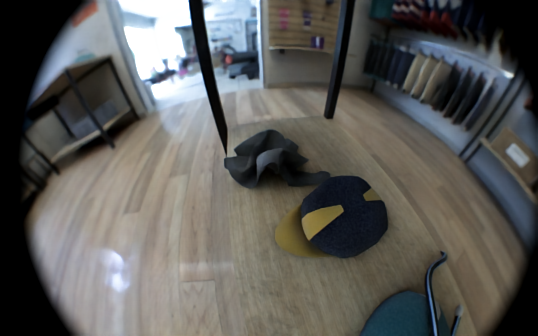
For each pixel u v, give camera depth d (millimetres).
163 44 3841
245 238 263
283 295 195
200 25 233
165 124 1087
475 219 425
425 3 376
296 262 234
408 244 237
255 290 199
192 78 2904
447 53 628
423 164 744
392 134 978
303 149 448
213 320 278
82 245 306
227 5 3573
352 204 238
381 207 235
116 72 776
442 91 655
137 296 267
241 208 308
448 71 617
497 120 401
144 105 1224
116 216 459
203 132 934
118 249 360
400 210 297
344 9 268
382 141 892
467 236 377
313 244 253
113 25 443
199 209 534
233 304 319
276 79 1574
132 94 1061
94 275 248
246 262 232
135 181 620
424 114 1170
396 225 271
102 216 441
